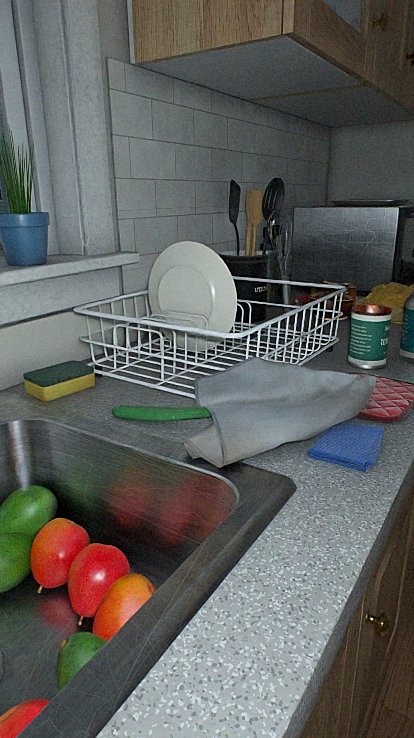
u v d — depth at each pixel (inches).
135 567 25.31
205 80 41.68
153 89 38.82
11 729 14.94
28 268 29.60
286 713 11.45
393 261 55.44
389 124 67.46
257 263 45.23
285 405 25.89
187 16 33.00
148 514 24.01
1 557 22.91
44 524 26.35
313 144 67.08
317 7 32.04
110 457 24.60
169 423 26.28
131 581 20.56
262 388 26.70
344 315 47.35
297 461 22.33
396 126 67.08
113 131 36.00
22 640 21.33
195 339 34.54
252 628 13.72
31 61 32.51
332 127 71.53
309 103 52.74
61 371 30.68
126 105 36.66
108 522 25.81
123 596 19.94
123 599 19.86
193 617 14.11
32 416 27.17
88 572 21.66
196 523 22.41
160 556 24.21
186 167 44.08
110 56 34.82
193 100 43.32
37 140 33.89
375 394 28.52
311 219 59.05
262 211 44.27
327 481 20.73
